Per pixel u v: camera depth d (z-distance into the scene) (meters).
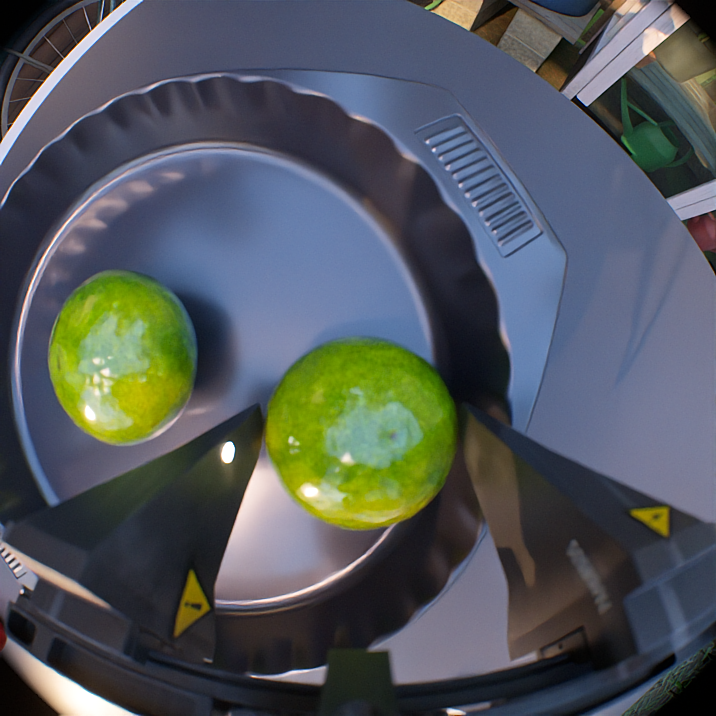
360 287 0.142
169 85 0.094
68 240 0.131
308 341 0.141
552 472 0.061
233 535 0.141
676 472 0.165
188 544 0.062
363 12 0.141
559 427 0.155
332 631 0.119
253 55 0.138
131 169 0.131
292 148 0.131
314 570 0.144
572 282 0.153
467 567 0.155
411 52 0.144
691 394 0.164
